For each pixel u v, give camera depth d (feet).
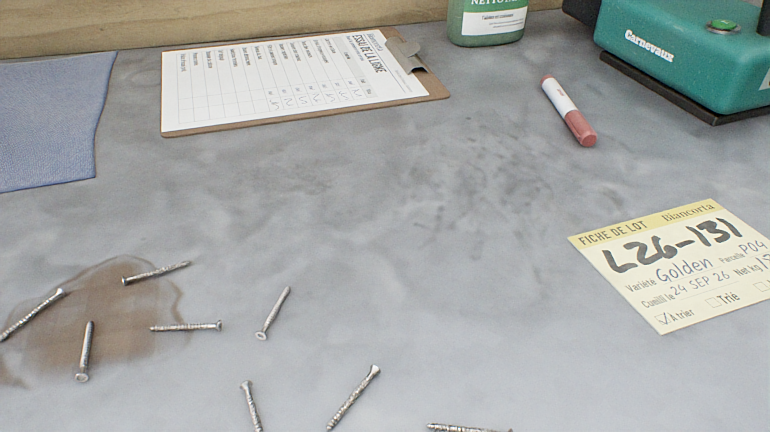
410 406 1.093
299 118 1.965
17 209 1.572
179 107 2.011
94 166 1.732
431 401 1.101
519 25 2.456
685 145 1.840
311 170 1.727
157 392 1.118
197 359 1.179
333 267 1.393
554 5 2.834
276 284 1.347
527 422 1.068
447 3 2.678
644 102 2.072
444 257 1.422
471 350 1.197
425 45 2.494
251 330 1.238
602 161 1.767
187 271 1.382
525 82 2.205
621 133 1.900
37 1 2.242
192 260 1.412
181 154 1.795
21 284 1.349
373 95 2.090
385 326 1.247
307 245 1.457
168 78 2.193
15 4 2.230
